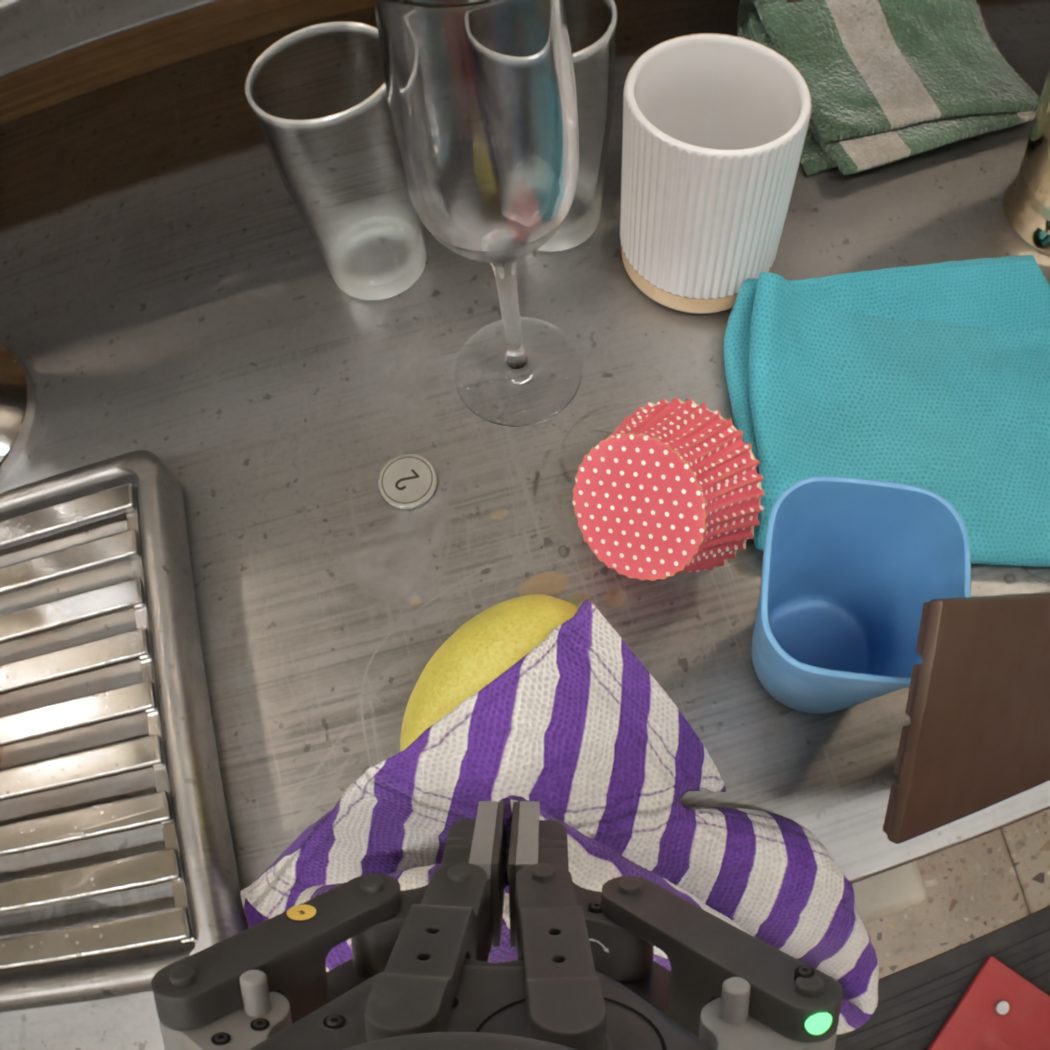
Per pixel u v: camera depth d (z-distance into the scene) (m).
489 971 0.162
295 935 0.172
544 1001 0.141
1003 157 0.466
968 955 1.092
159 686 0.347
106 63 0.526
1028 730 0.286
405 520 0.403
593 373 0.426
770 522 0.285
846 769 0.349
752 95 0.382
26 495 0.383
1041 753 0.297
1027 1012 1.041
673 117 0.402
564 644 0.303
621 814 0.298
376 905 0.184
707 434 0.338
